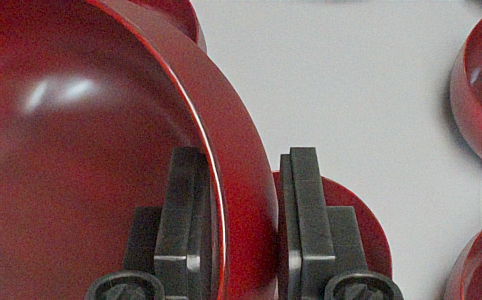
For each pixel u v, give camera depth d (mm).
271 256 155
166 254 116
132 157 203
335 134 504
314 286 117
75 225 209
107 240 206
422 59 530
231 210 138
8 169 212
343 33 544
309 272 116
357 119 509
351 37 542
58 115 208
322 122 509
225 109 151
